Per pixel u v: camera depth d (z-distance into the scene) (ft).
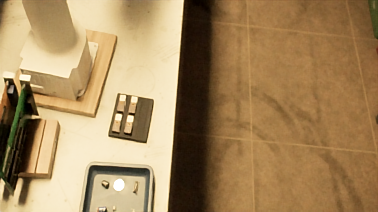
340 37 6.480
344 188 5.192
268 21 6.527
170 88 2.748
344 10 6.790
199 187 5.043
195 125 5.474
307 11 6.709
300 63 6.151
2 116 2.182
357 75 6.124
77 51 2.473
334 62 6.214
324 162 5.353
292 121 5.628
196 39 6.221
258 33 6.383
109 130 2.518
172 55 2.889
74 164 2.424
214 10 6.552
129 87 2.726
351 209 5.060
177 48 2.924
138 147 2.513
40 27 2.233
